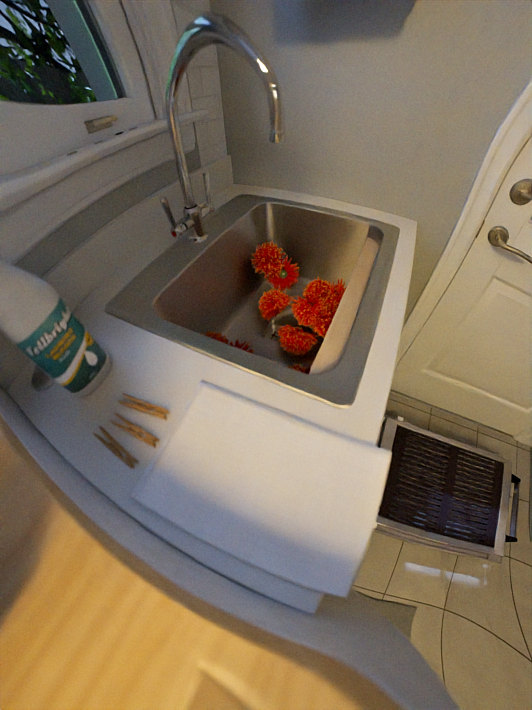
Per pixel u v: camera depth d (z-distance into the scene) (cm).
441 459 97.1
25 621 11.9
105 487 28.2
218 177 72.0
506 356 84.6
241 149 69.4
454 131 42.7
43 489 16.8
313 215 68.1
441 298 81.6
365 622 22.3
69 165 30.6
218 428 32.7
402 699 12.0
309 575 22.8
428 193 58.2
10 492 16.2
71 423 32.9
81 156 31.7
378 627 21.4
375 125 50.2
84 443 31.3
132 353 40.0
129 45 34.7
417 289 83.4
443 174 52.2
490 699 63.4
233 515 26.7
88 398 35.3
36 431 31.0
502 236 54.6
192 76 44.6
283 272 79.8
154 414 33.1
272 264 74.4
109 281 51.1
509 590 76.2
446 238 65.3
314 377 37.0
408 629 71.2
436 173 52.9
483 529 85.9
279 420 33.2
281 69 46.0
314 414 34.1
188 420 33.2
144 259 55.1
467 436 119.8
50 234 36.6
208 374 37.7
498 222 53.5
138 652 11.2
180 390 36.2
